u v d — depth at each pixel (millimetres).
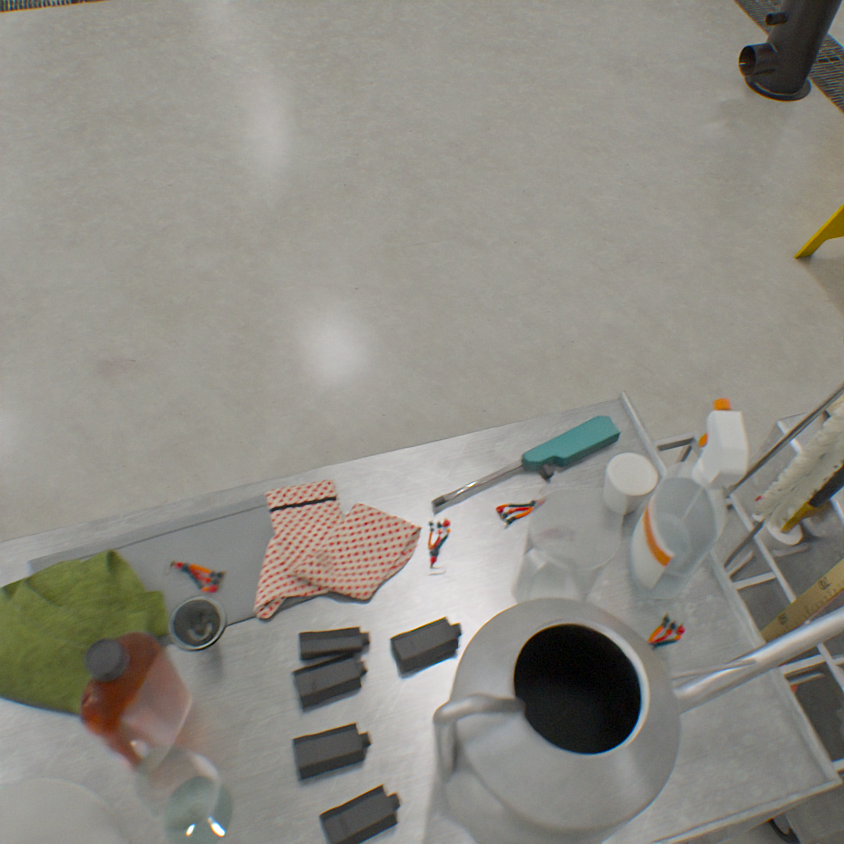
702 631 939
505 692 671
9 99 2923
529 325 2393
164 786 824
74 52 3106
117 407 2171
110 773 830
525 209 2686
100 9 3285
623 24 3367
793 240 2647
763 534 1296
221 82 3030
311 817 813
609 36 3310
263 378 2245
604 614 744
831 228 2466
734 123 3001
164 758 840
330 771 838
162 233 2558
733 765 856
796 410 2249
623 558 989
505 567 976
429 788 832
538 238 2608
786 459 1298
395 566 968
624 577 975
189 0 3349
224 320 2361
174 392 2206
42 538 976
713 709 889
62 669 842
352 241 2569
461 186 2741
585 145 2893
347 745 832
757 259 2589
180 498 2021
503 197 2716
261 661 901
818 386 2300
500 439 1082
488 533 1002
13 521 1968
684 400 2254
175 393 2205
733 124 2997
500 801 661
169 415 2163
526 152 2858
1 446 2088
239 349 2301
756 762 858
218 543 978
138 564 959
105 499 2012
